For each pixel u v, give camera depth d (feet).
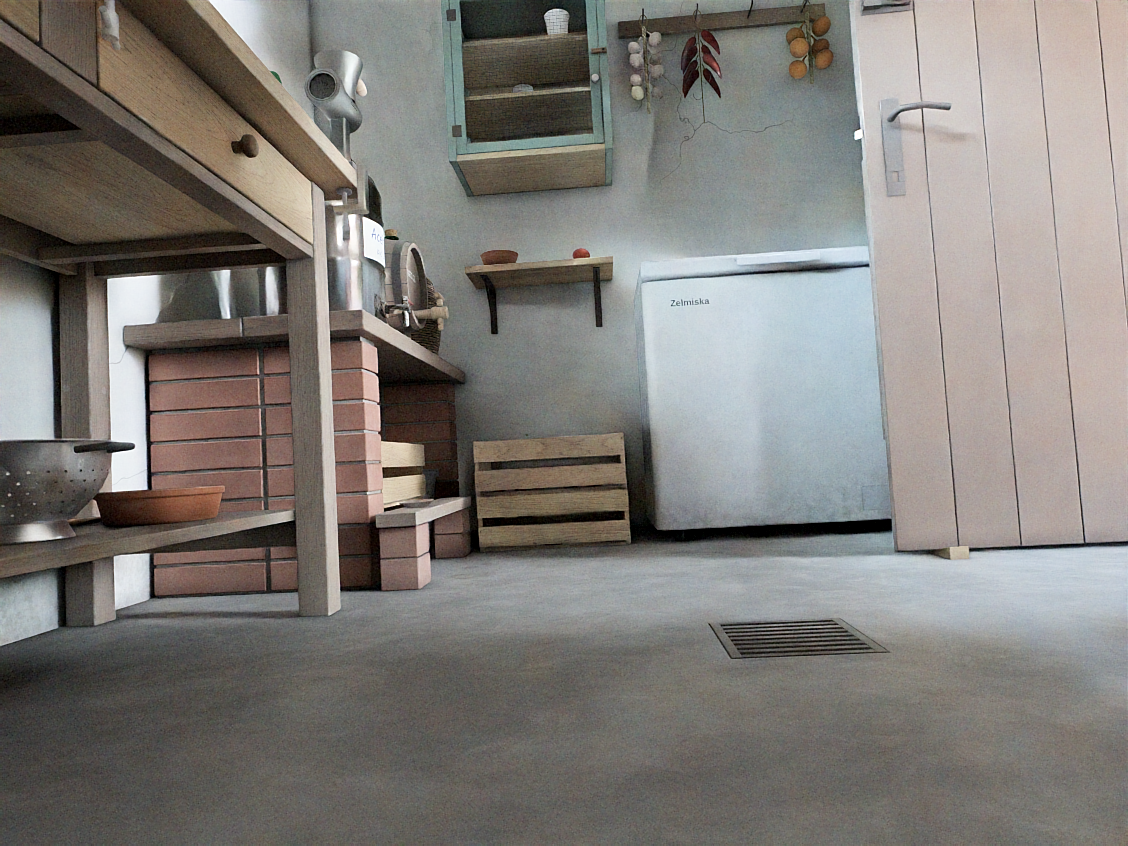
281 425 5.497
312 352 4.546
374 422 5.674
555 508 7.271
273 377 5.514
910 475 5.581
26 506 2.884
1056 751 1.998
